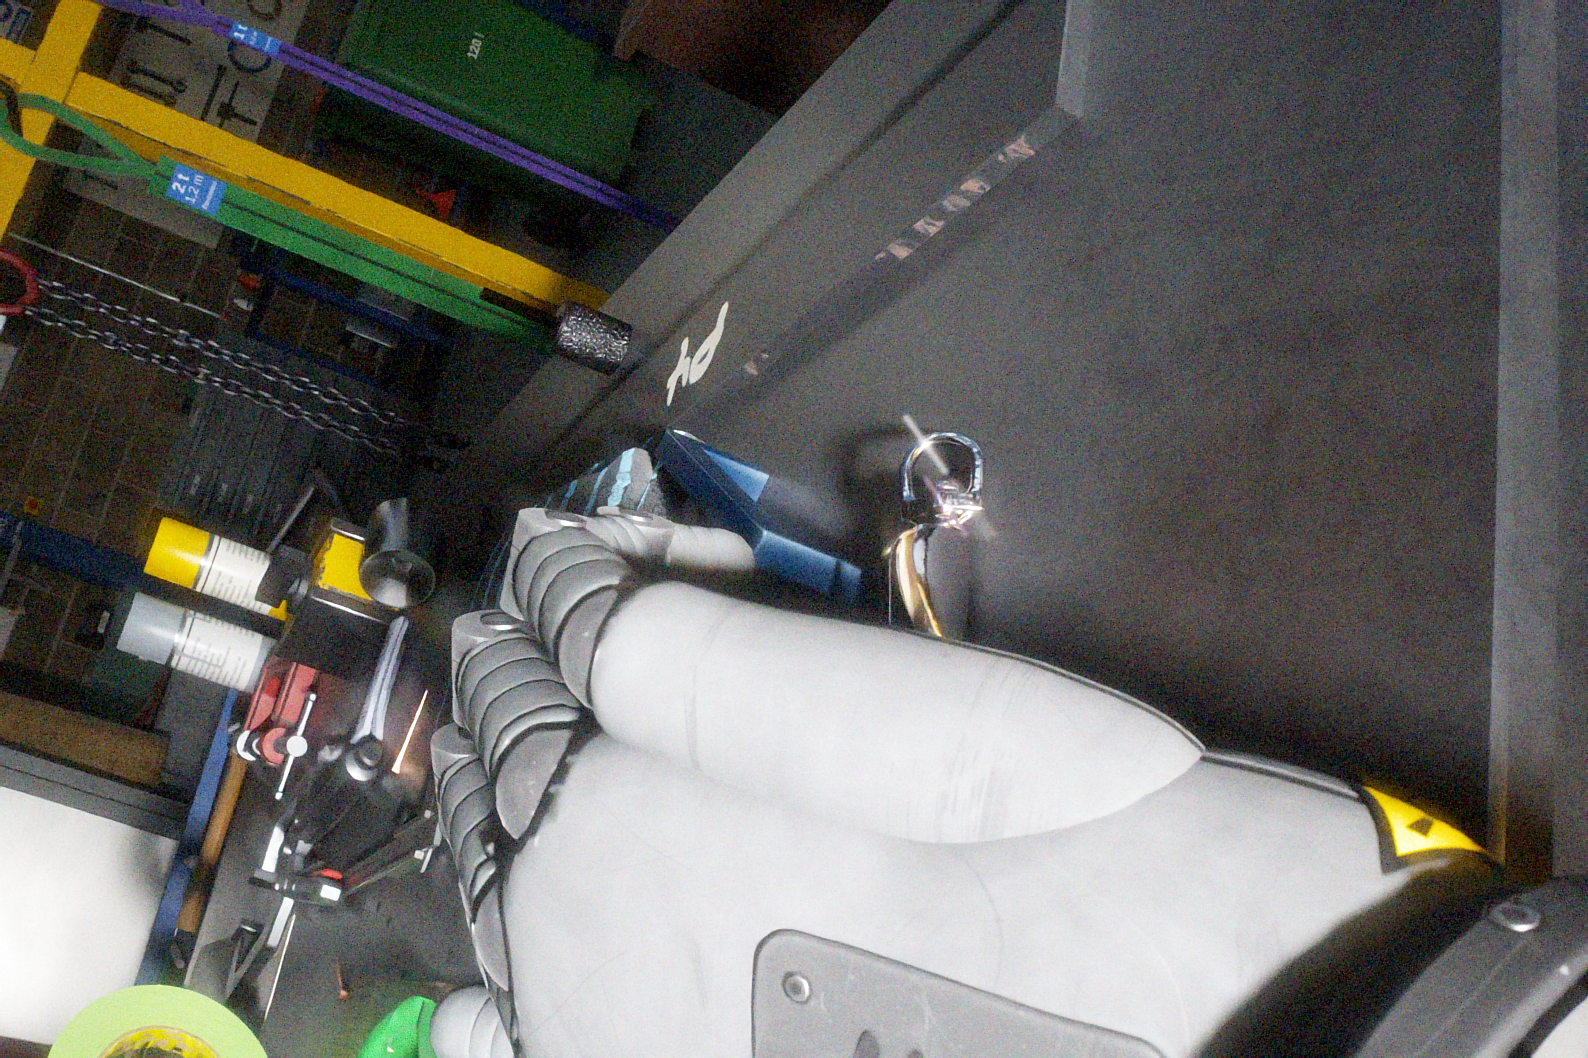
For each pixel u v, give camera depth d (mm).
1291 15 277
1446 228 223
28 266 1788
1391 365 225
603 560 176
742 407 489
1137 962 116
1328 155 254
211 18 1948
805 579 356
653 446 490
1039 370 322
